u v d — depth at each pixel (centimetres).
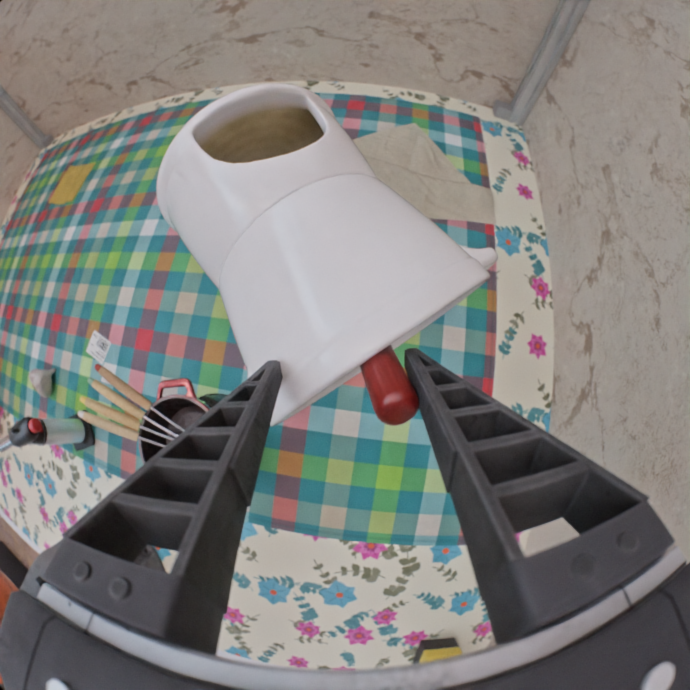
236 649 35.2
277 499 41.6
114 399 29.4
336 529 40.8
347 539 40.5
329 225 12.2
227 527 5.5
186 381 32.9
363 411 44.1
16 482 38.8
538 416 44.0
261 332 12.9
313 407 44.1
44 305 46.9
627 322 28.5
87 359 44.9
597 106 27.7
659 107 15.0
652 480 19.6
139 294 47.2
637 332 26.5
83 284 47.7
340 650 36.0
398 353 45.7
